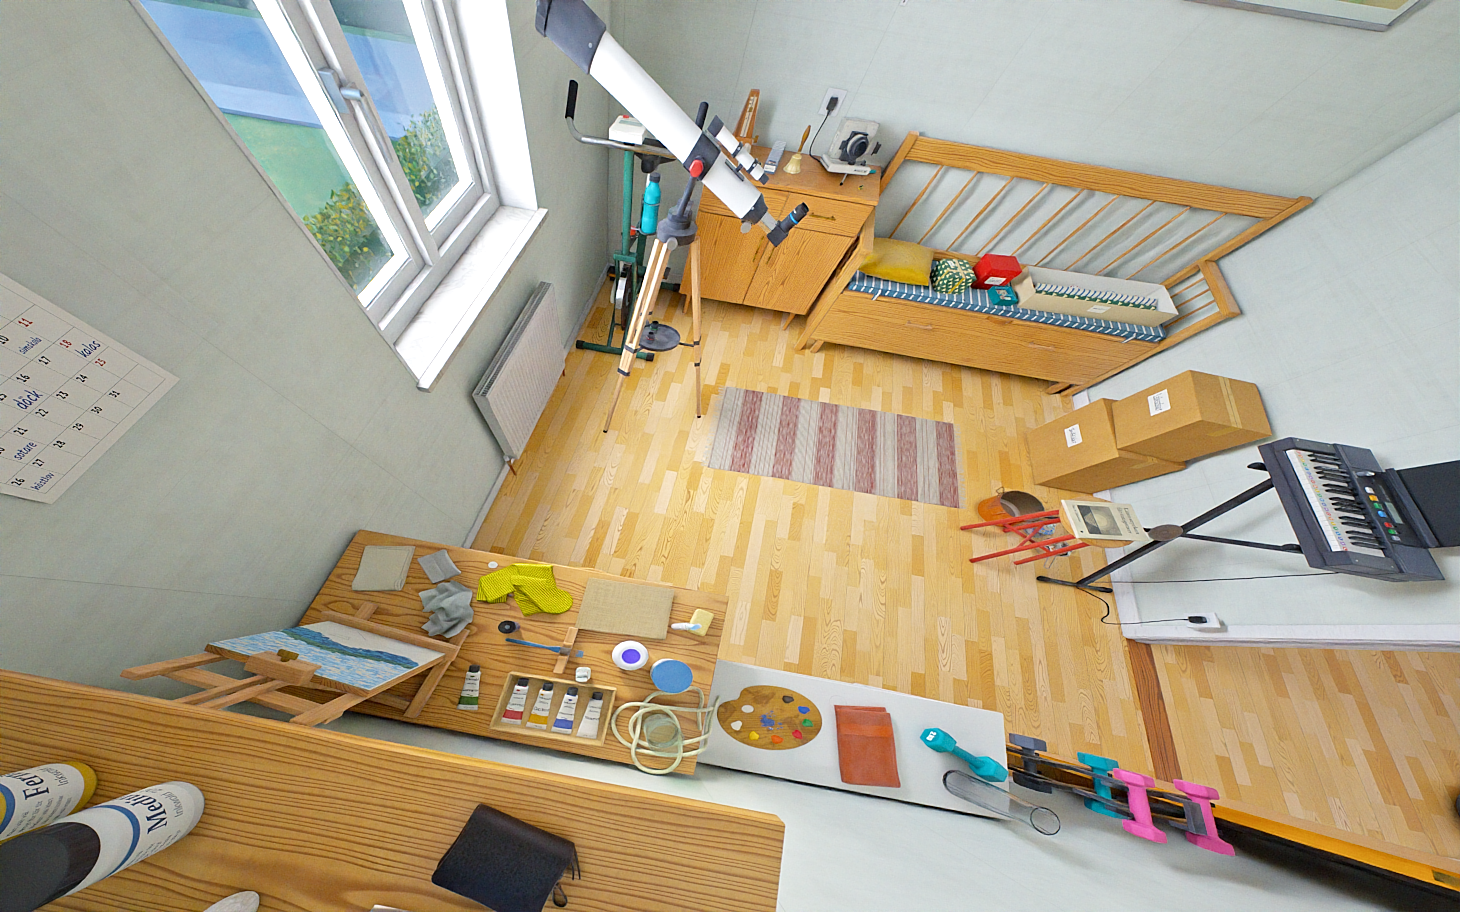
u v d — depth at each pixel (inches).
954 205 74.08
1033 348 82.09
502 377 54.64
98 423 19.57
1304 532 46.88
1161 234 72.75
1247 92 55.21
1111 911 23.82
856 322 83.59
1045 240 76.97
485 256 51.13
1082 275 76.34
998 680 65.91
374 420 37.99
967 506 79.26
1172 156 62.65
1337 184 62.41
